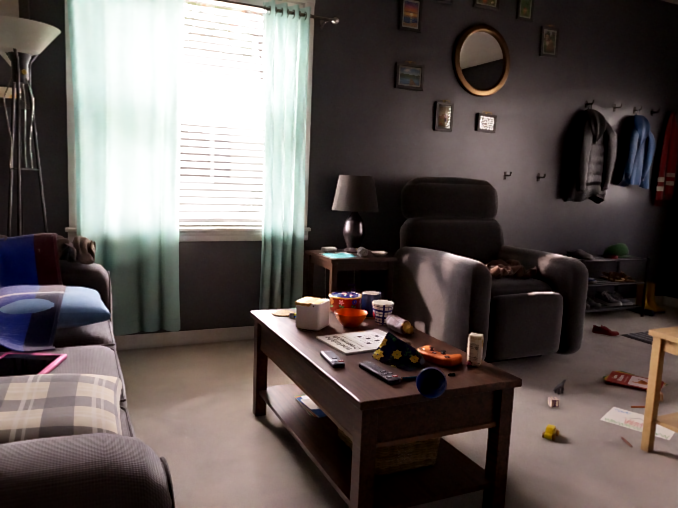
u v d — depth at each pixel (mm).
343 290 3859
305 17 3389
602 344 3822
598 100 4591
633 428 2494
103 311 2036
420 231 3595
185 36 3251
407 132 3901
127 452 862
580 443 2328
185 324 3443
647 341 3913
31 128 2711
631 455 2241
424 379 1609
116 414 1174
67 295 2062
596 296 4786
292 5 3452
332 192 3729
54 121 3009
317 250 3642
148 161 3125
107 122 3066
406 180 3949
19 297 1984
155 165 3149
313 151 3636
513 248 3739
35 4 2904
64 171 3060
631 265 5014
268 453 2140
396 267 3600
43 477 773
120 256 3135
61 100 3010
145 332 3351
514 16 4141
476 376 1734
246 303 3585
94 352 1825
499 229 3852
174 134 3157
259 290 3610
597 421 2555
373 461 1557
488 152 4207
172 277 3258
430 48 3888
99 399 1191
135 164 3147
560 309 3249
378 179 3857
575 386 2993
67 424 1059
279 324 2249
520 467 2110
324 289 3799
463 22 3969
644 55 4737
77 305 2015
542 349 3229
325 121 3642
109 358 1808
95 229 3057
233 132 3423
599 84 4573
